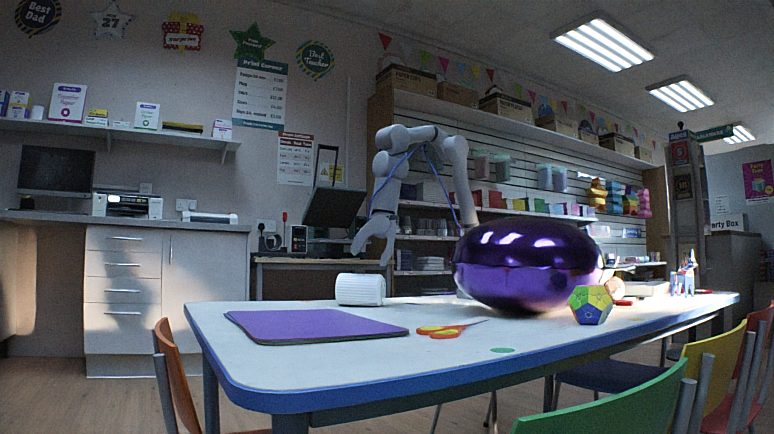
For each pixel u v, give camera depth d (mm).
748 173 3328
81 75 2533
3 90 2114
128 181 2660
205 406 914
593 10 3370
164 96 2827
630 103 5487
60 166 2307
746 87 4454
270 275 3105
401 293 3273
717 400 531
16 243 2223
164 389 509
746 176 3346
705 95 4725
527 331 626
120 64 2676
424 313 887
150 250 2194
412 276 3694
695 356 470
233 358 439
